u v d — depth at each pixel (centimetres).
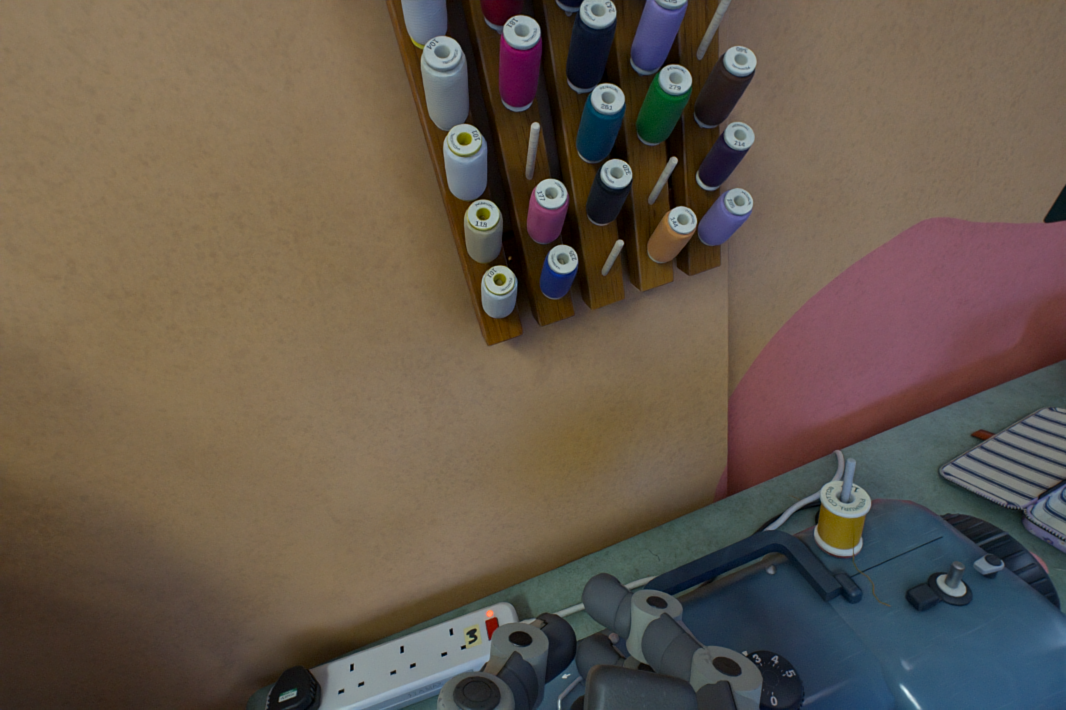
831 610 30.6
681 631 20.6
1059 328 86.7
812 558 32.2
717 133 43.5
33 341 40.5
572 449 61.7
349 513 57.0
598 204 39.6
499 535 65.1
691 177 44.7
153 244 39.7
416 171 42.5
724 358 61.7
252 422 48.8
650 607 22.2
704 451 68.5
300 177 40.4
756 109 53.7
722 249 54.4
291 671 58.2
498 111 37.9
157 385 44.7
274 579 58.4
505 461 59.7
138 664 58.6
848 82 55.2
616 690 8.8
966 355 83.3
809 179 59.5
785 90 53.6
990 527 34.2
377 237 44.1
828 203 61.8
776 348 70.6
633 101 40.3
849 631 29.5
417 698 58.0
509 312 42.8
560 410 58.4
